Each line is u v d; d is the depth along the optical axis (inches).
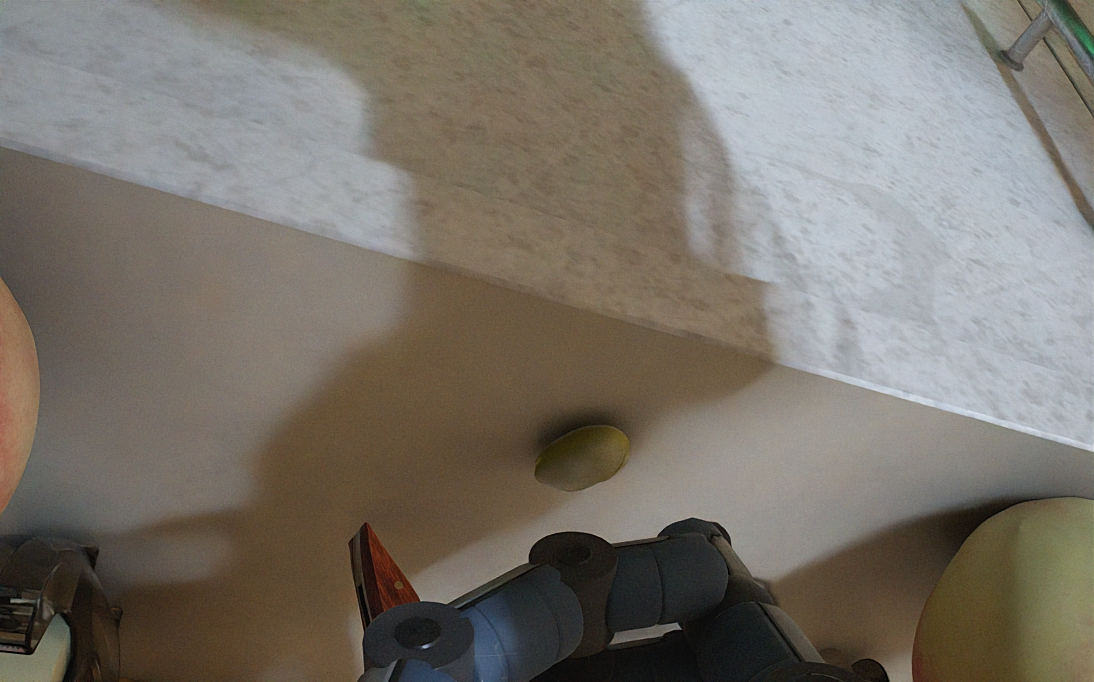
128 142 7.53
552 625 6.46
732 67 13.74
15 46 8.46
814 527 11.31
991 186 14.70
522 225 8.81
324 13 10.62
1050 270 13.73
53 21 8.85
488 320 8.57
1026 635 9.41
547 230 8.91
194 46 9.42
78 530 11.06
